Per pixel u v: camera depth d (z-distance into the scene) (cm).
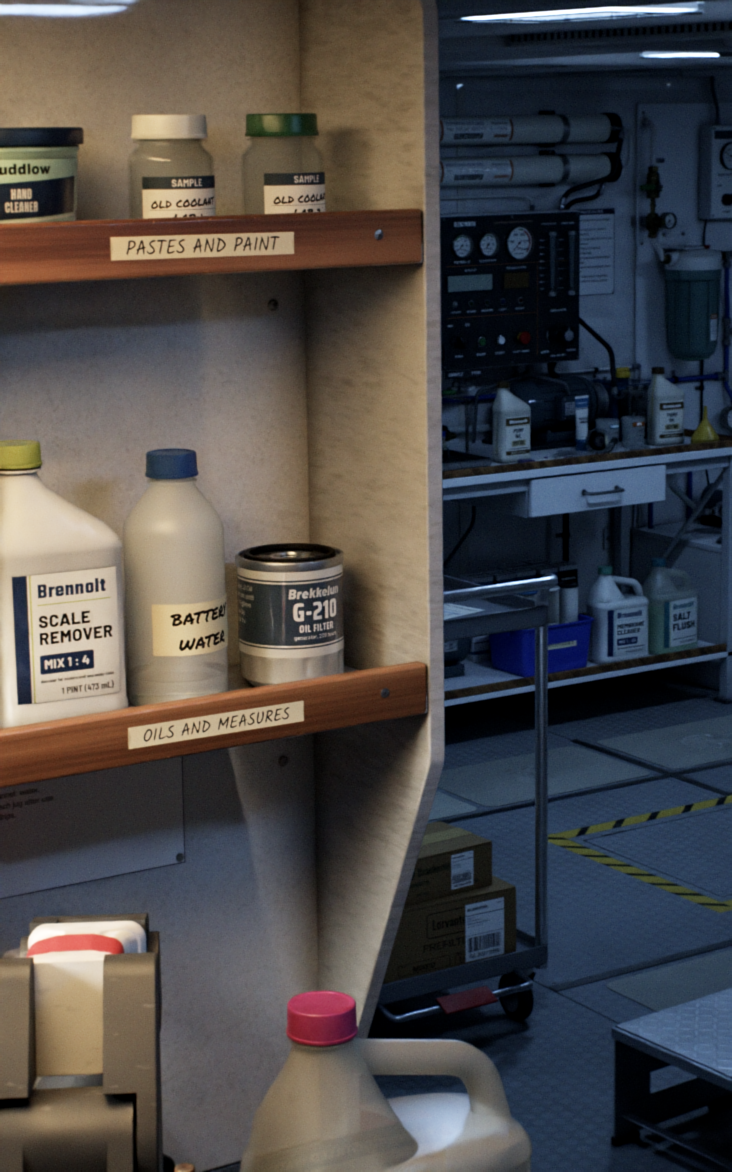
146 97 160.1
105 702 152.8
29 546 148.5
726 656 717.8
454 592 431.1
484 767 652.2
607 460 677.6
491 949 458.8
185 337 164.7
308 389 170.4
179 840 170.6
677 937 516.8
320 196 157.1
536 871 461.2
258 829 174.5
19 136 141.3
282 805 175.3
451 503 722.9
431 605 160.6
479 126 692.7
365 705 158.8
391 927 170.7
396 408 160.8
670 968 497.6
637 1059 413.2
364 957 173.2
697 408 769.6
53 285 158.5
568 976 494.2
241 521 169.5
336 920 176.0
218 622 157.4
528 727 694.8
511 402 672.6
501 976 494.6
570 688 741.3
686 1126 420.5
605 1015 472.6
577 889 549.5
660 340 756.5
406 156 156.2
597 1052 454.1
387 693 159.5
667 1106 419.7
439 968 453.1
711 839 586.0
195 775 170.7
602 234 738.1
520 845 583.0
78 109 157.5
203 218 146.3
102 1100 110.9
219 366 166.5
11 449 148.1
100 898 168.0
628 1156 408.7
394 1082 441.1
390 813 167.7
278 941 177.1
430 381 157.6
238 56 163.5
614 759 659.4
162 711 150.2
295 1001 148.9
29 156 142.3
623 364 751.5
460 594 431.4
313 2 163.7
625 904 538.7
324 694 156.8
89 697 152.2
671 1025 408.5
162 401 164.5
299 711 155.9
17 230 139.5
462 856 455.1
